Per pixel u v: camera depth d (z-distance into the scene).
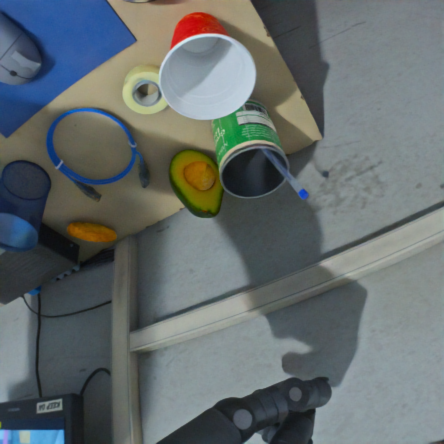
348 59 0.539
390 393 0.288
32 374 0.589
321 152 0.476
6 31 0.269
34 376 0.583
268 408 0.194
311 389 0.214
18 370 0.621
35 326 0.655
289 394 0.205
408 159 0.396
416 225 0.334
